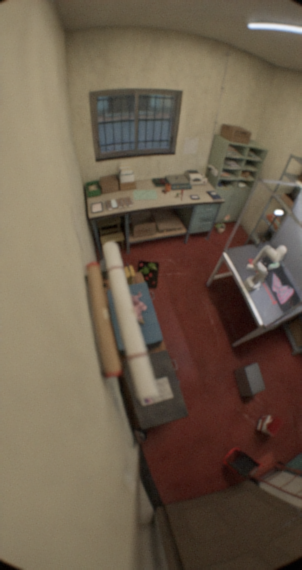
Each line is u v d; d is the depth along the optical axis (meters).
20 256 0.321
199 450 1.544
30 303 0.331
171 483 1.313
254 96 1.575
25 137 0.347
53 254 0.565
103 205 2.231
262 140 2.129
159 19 0.501
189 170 2.532
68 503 0.138
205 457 1.490
